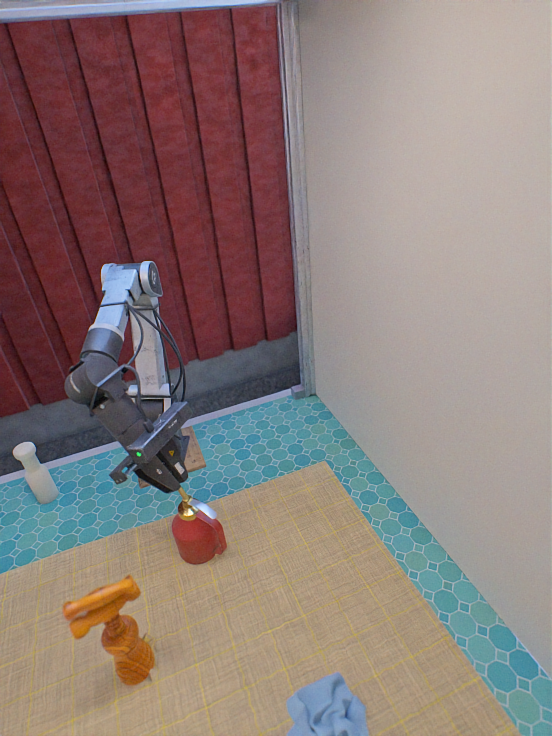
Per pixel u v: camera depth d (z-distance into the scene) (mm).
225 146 1955
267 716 597
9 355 2046
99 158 1813
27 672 670
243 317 2398
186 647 680
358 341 871
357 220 754
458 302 576
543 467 516
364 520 840
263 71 1873
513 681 607
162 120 1817
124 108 1748
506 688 601
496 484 602
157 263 2085
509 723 568
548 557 547
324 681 613
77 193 1825
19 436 2245
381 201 674
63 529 888
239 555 802
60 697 638
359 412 956
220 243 2155
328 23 679
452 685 608
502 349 527
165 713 610
